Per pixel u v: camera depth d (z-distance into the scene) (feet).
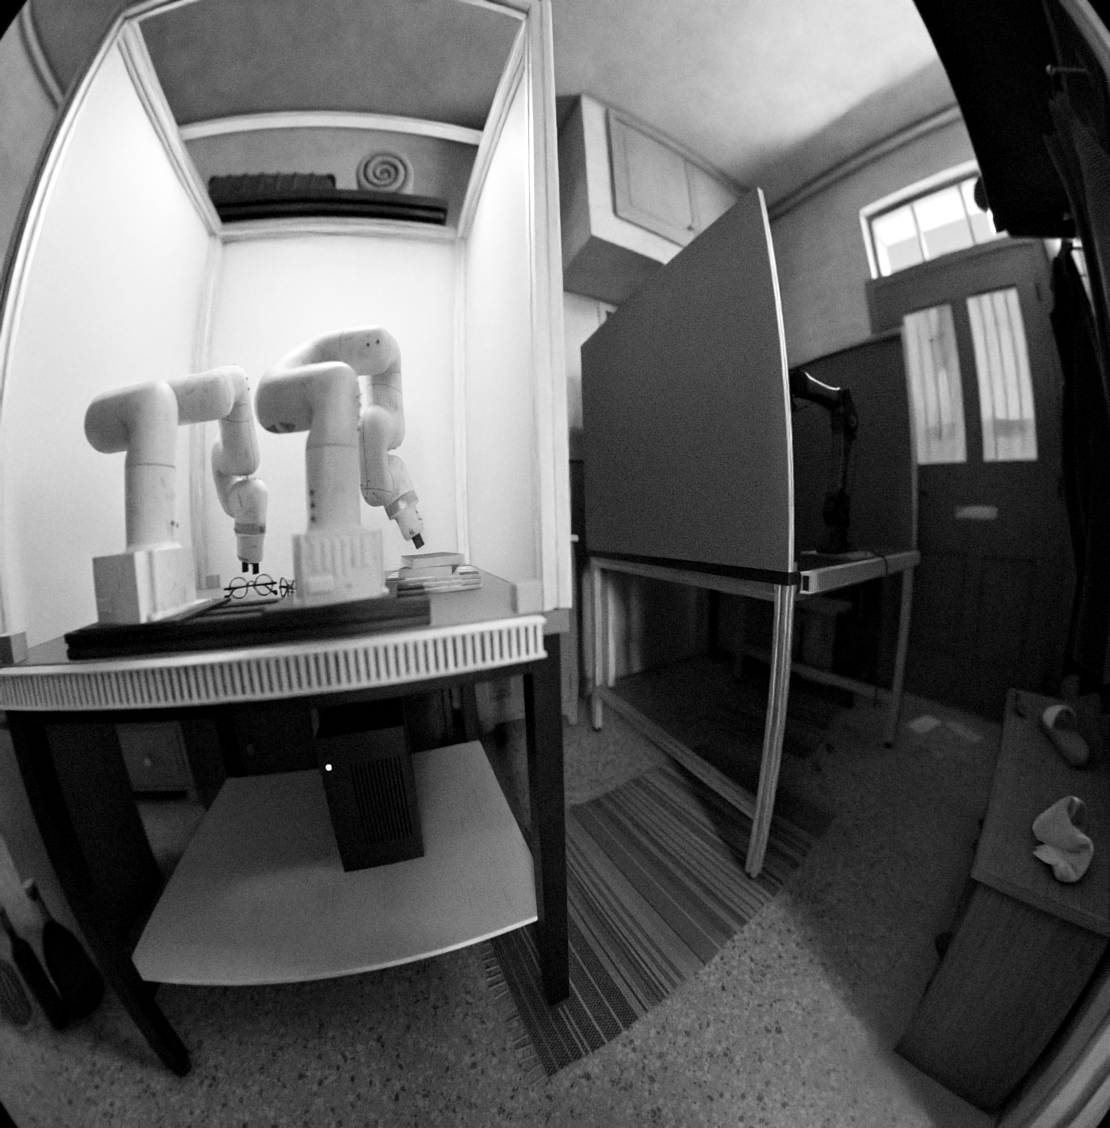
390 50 3.514
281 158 4.131
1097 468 0.923
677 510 3.785
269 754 3.681
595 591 5.817
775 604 2.753
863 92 3.386
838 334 6.325
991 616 4.028
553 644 1.835
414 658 1.431
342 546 1.401
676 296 3.440
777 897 2.676
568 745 5.689
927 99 2.788
